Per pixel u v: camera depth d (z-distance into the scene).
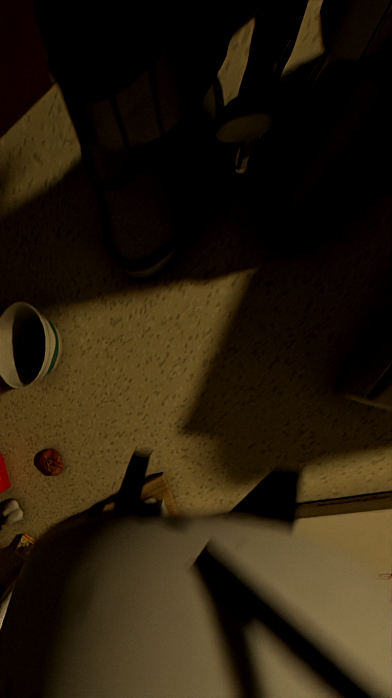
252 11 0.103
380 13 0.086
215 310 0.287
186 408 0.347
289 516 0.052
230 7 0.097
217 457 0.364
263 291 0.266
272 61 0.128
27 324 0.340
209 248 0.264
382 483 0.312
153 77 0.100
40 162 0.276
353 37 0.095
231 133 0.147
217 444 0.356
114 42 0.093
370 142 0.143
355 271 0.239
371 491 0.320
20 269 0.333
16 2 0.347
